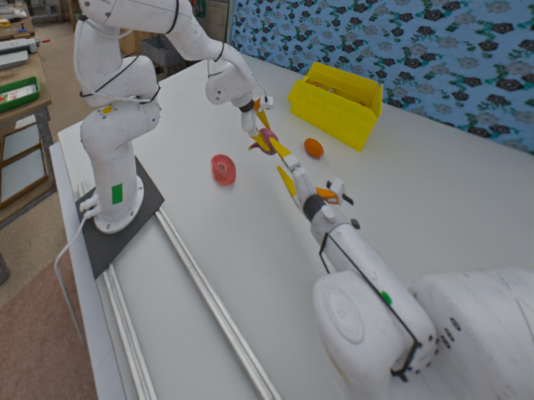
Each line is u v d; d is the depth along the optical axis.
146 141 0.658
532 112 0.643
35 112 0.727
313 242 0.415
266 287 0.352
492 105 0.699
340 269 0.271
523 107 0.654
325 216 0.310
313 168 0.583
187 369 0.275
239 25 1.471
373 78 0.936
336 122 0.686
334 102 0.676
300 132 0.722
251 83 0.400
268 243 0.411
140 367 0.267
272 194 0.507
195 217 0.452
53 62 2.744
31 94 0.704
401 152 0.651
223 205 0.478
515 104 0.664
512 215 0.479
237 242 0.411
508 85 0.667
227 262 0.381
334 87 0.889
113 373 0.272
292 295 0.344
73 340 0.656
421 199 0.508
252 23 1.382
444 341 0.213
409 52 0.829
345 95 0.858
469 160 0.629
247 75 0.394
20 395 0.567
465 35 0.713
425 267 0.384
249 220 0.450
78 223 0.435
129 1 0.272
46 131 0.772
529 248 0.418
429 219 0.464
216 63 1.302
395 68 0.871
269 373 0.274
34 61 1.053
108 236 0.396
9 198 0.772
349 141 0.664
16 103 0.681
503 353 0.183
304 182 0.364
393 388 0.218
